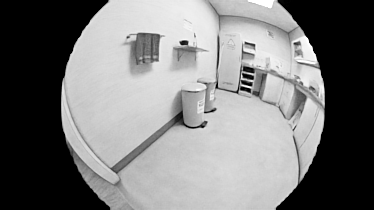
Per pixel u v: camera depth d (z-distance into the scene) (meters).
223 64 2.245
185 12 0.747
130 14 0.265
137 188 0.393
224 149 0.875
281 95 1.520
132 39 0.437
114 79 0.437
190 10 0.795
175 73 1.041
